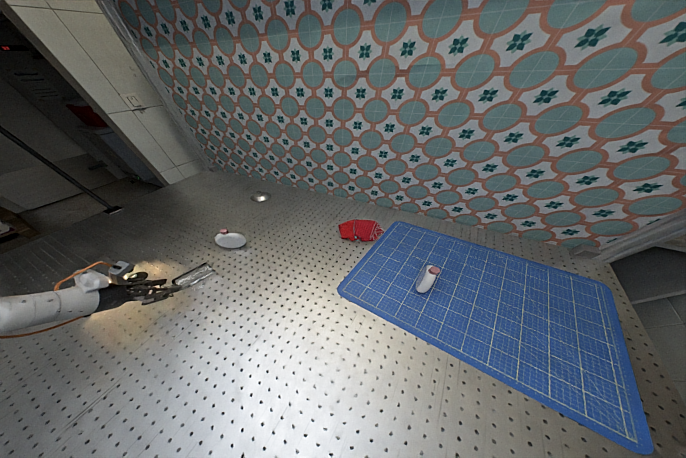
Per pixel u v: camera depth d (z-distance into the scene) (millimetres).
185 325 509
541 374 402
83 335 499
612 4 318
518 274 584
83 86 892
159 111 1147
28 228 1901
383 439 344
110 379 426
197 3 578
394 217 816
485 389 390
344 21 471
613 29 334
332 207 888
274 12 516
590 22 338
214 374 426
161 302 562
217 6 562
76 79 869
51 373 439
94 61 886
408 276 593
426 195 739
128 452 344
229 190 1044
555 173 519
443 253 656
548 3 342
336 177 866
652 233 499
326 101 633
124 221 867
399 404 381
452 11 392
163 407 387
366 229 710
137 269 657
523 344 445
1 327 305
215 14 580
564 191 541
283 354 450
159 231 805
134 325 514
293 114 721
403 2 410
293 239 738
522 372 406
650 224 512
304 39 532
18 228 1863
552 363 416
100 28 861
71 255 719
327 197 954
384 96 553
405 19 427
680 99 357
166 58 774
